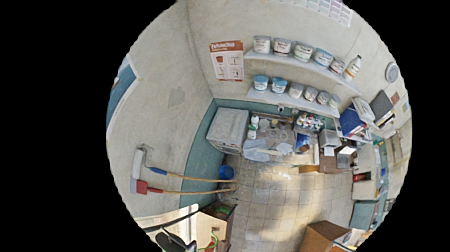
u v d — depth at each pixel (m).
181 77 0.499
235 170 1.765
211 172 1.302
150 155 0.320
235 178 1.692
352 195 1.316
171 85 0.430
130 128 0.162
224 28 0.370
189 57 0.483
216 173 1.500
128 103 0.124
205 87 0.869
